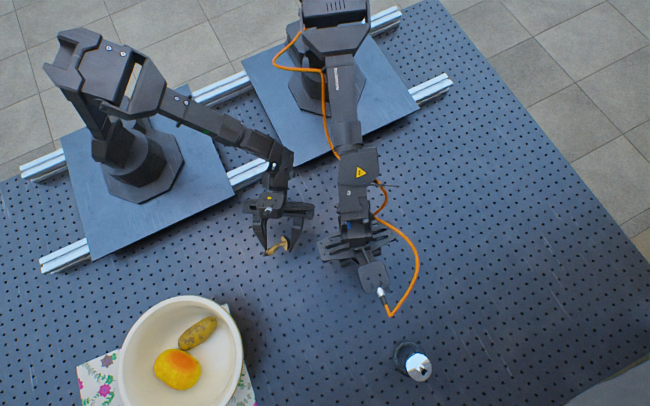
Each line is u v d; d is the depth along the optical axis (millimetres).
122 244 747
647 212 1606
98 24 2116
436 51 930
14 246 805
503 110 860
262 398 692
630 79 1831
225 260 772
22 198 843
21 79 2010
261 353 709
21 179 859
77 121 1902
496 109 862
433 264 750
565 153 1716
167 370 624
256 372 698
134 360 619
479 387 672
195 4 2132
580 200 780
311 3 423
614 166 1683
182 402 635
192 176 790
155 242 793
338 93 453
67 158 820
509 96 872
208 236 792
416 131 852
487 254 751
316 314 728
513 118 852
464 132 846
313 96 822
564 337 693
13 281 779
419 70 908
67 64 416
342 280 747
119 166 699
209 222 802
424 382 679
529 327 702
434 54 922
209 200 770
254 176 797
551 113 1788
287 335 717
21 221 824
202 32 2060
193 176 790
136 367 620
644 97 1794
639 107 1777
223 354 692
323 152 795
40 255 795
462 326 708
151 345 660
